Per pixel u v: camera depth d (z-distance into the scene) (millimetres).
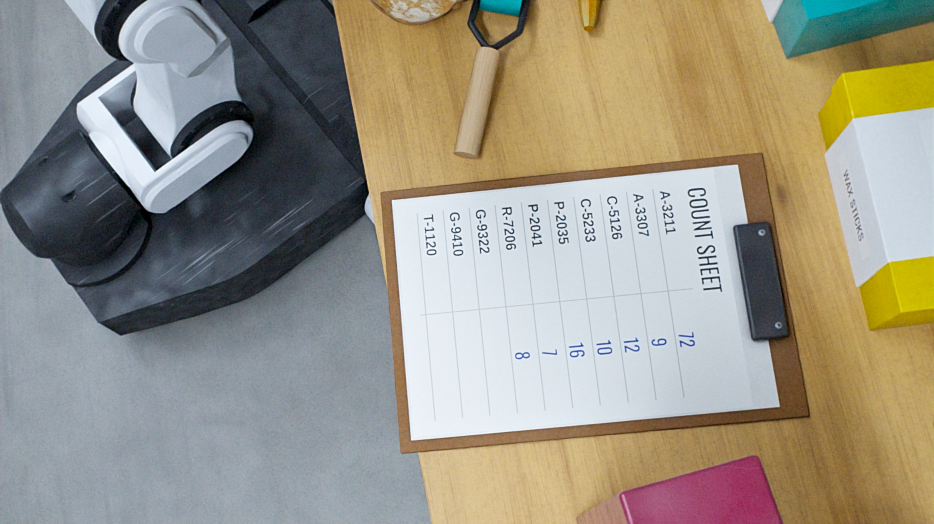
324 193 1689
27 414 1810
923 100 813
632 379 843
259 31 1748
